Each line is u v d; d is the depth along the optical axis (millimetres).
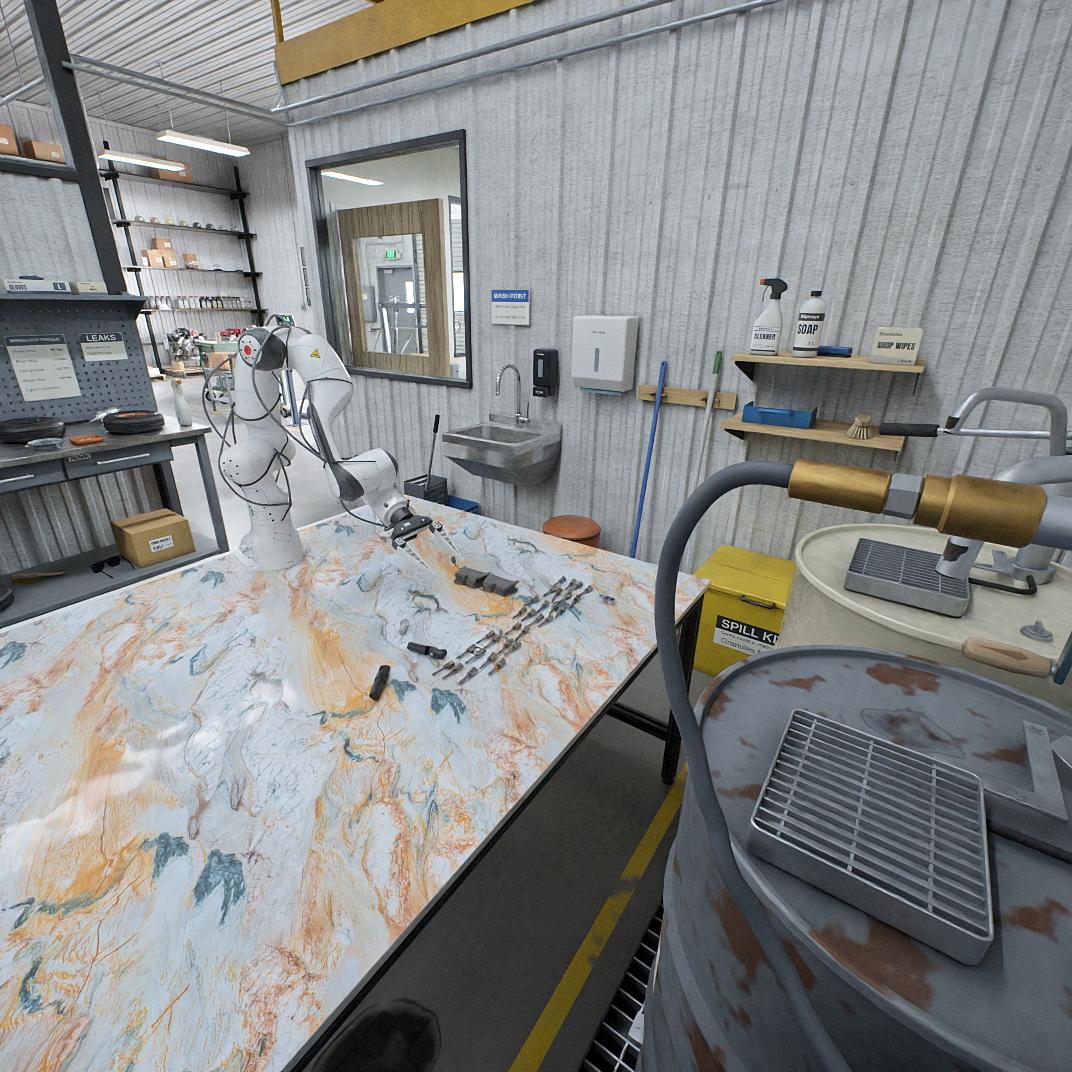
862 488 285
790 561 2520
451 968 1382
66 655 1255
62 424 2686
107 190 10284
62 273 2796
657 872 1621
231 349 8470
